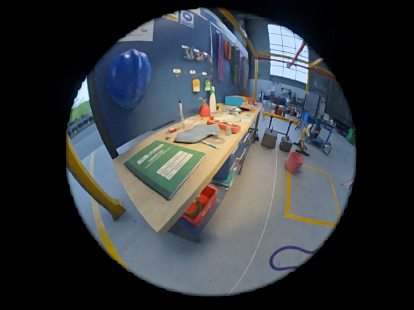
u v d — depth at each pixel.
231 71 1.176
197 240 0.620
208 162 0.344
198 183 0.272
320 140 1.904
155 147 0.407
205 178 0.289
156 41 0.290
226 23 4.572
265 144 1.946
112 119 0.321
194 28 0.397
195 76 0.692
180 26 0.311
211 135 0.493
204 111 0.758
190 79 0.664
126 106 0.360
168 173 0.284
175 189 0.240
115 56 0.173
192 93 0.746
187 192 0.247
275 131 1.929
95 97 0.201
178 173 0.285
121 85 0.224
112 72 0.172
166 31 0.280
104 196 0.624
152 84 0.439
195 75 0.687
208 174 0.300
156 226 0.164
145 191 0.240
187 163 0.321
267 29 3.532
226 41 0.764
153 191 0.243
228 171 0.721
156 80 0.447
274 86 7.204
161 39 0.302
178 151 0.377
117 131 0.365
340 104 3.443
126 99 0.304
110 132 0.330
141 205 0.202
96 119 0.246
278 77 6.577
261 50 5.676
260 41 5.016
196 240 0.593
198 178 0.287
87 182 0.443
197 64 0.646
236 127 0.504
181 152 0.371
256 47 5.690
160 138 0.508
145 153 0.372
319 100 1.367
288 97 6.995
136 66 0.213
